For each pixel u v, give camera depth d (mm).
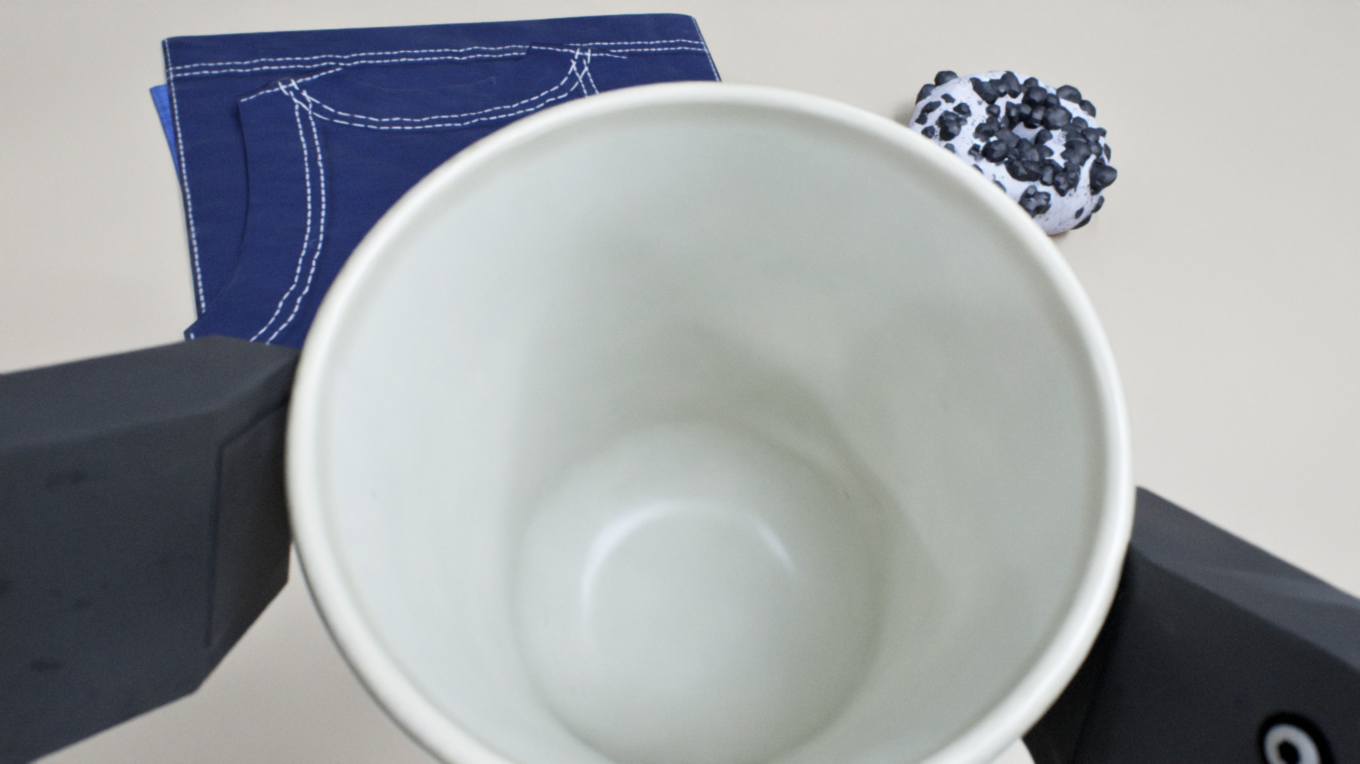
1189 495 349
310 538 82
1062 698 90
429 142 357
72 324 303
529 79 383
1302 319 407
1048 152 387
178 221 329
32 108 342
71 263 314
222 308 307
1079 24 488
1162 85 474
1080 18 491
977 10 478
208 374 85
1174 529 89
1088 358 92
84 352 299
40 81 349
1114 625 83
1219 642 75
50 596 71
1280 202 445
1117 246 409
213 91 355
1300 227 438
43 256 313
